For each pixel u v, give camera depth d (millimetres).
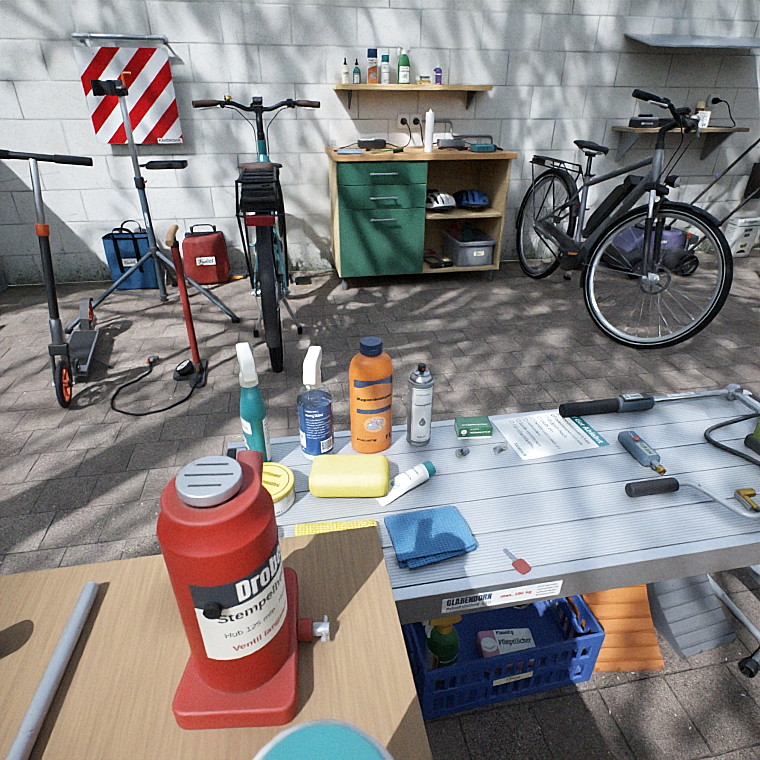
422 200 3167
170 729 371
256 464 426
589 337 2780
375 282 3554
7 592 470
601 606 1226
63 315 3000
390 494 952
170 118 3093
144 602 462
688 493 973
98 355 2553
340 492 931
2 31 2808
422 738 367
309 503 942
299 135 3328
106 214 3343
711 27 3475
